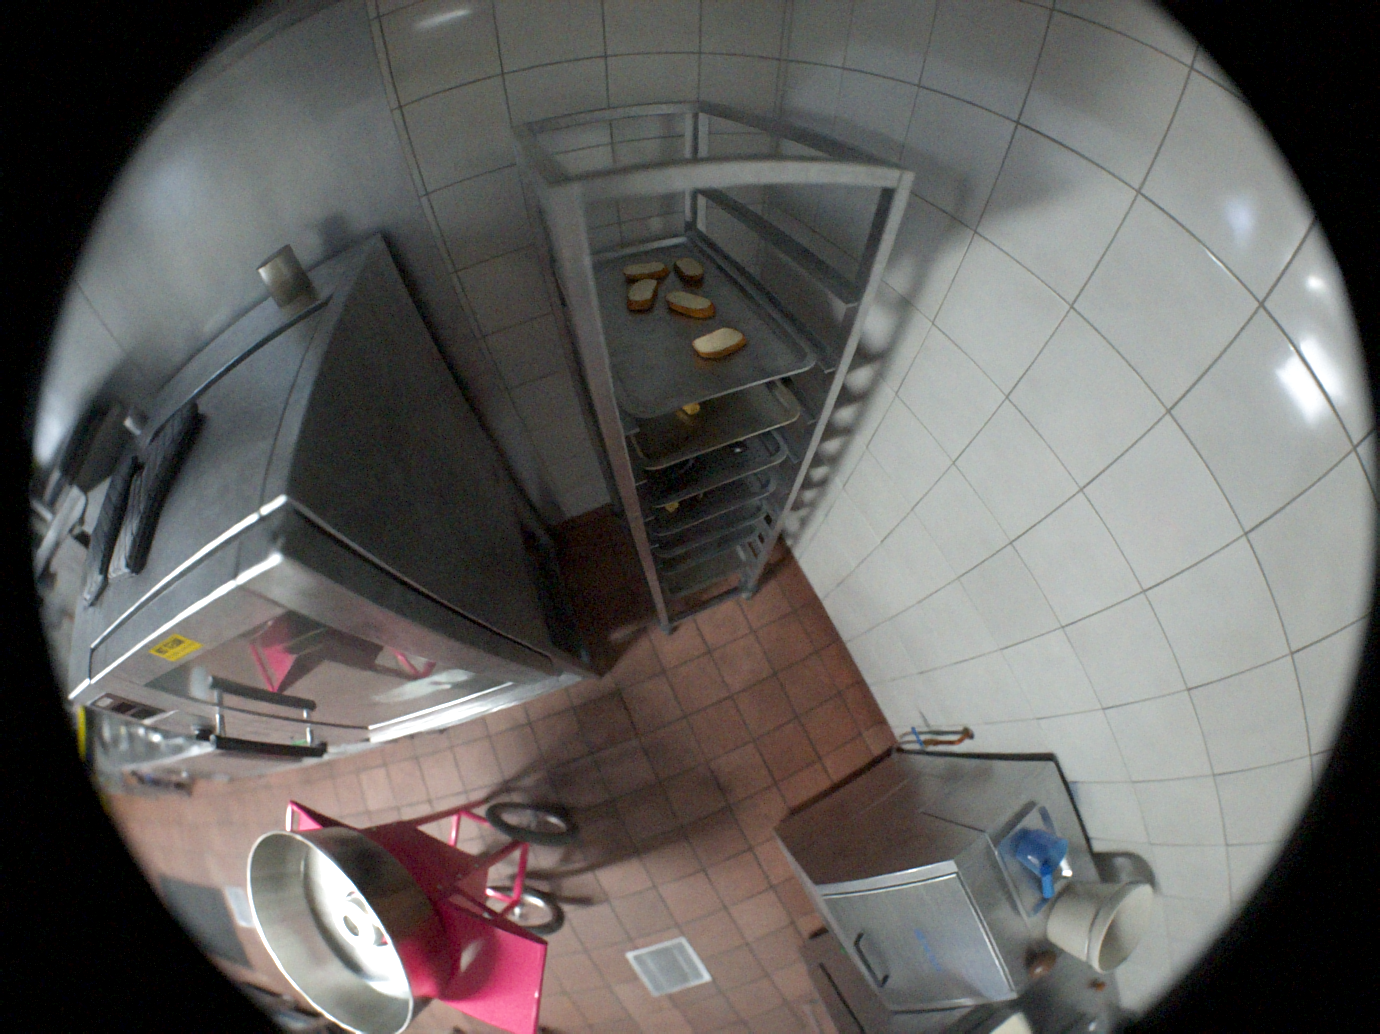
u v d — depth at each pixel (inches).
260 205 12.85
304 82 8.14
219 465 9.57
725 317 26.37
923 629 39.65
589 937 37.94
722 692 60.17
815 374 42.88
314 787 42.54
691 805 50.96
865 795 41.60
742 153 29.93
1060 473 19.80
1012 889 16.50
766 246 40.40
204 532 7.99
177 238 8.51
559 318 34.04
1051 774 21.76
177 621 6.30
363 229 20.48
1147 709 14.61
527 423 47.93
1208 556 10.56
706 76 22.12
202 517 8.29
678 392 22.53
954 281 22.00
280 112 8.62
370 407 16.81
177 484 8.97
